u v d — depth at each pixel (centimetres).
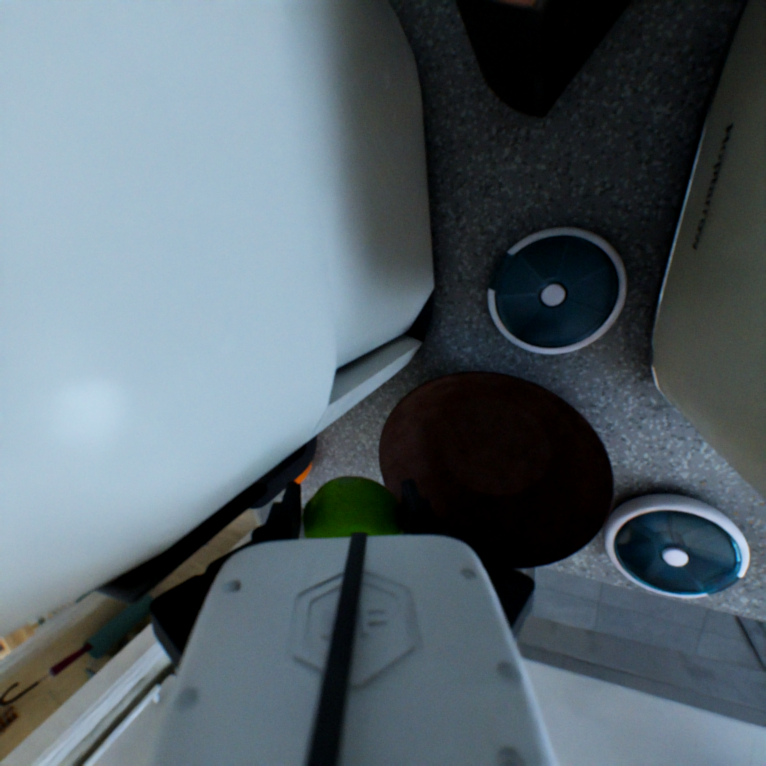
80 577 9.1
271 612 11.2
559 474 30.0
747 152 14.9
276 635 10.4
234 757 7.7
